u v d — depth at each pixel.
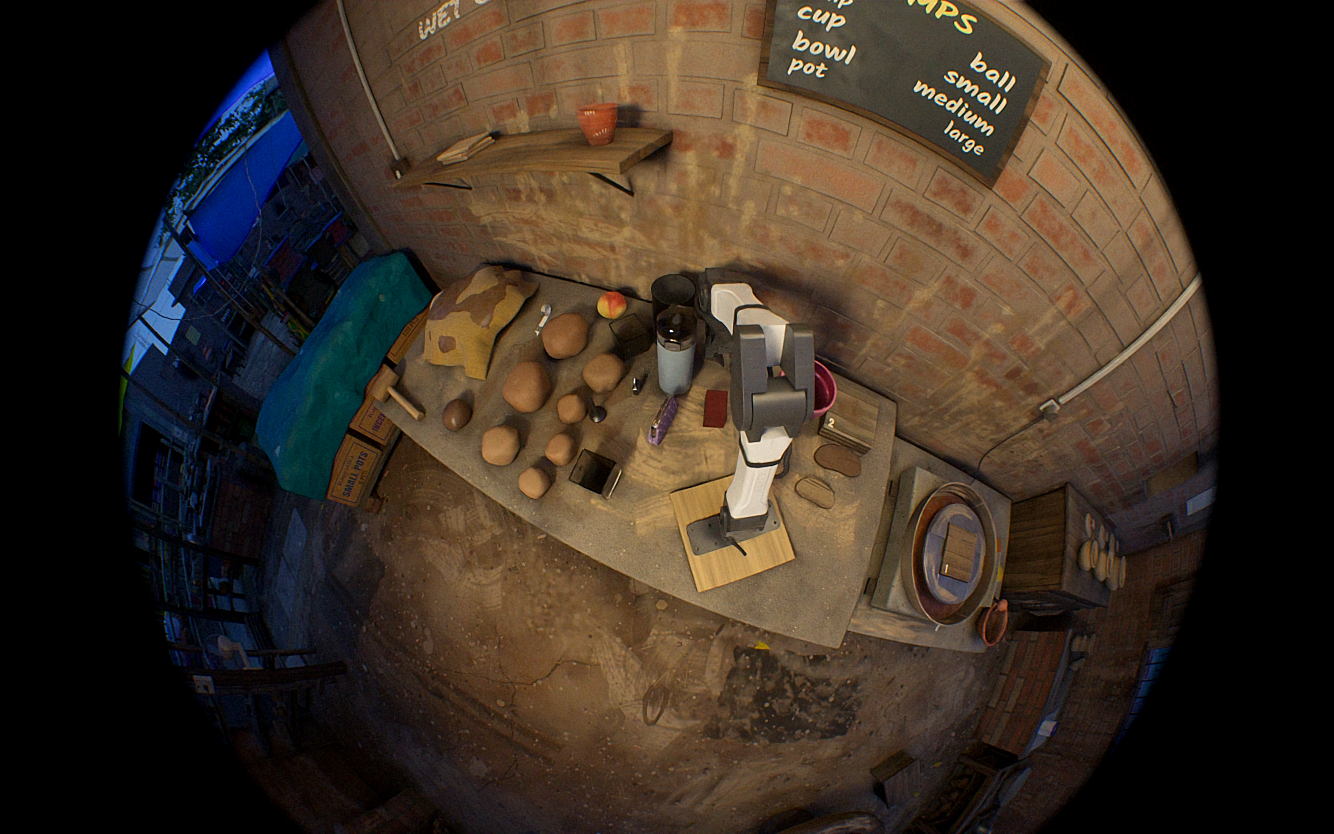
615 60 0.305
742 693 1.094
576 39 0.262
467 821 0.557
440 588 1.253
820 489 0.686
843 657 1.132
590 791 0.836
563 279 1.000
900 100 0.204
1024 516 0.728
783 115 0.332
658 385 0.804
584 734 0.999
